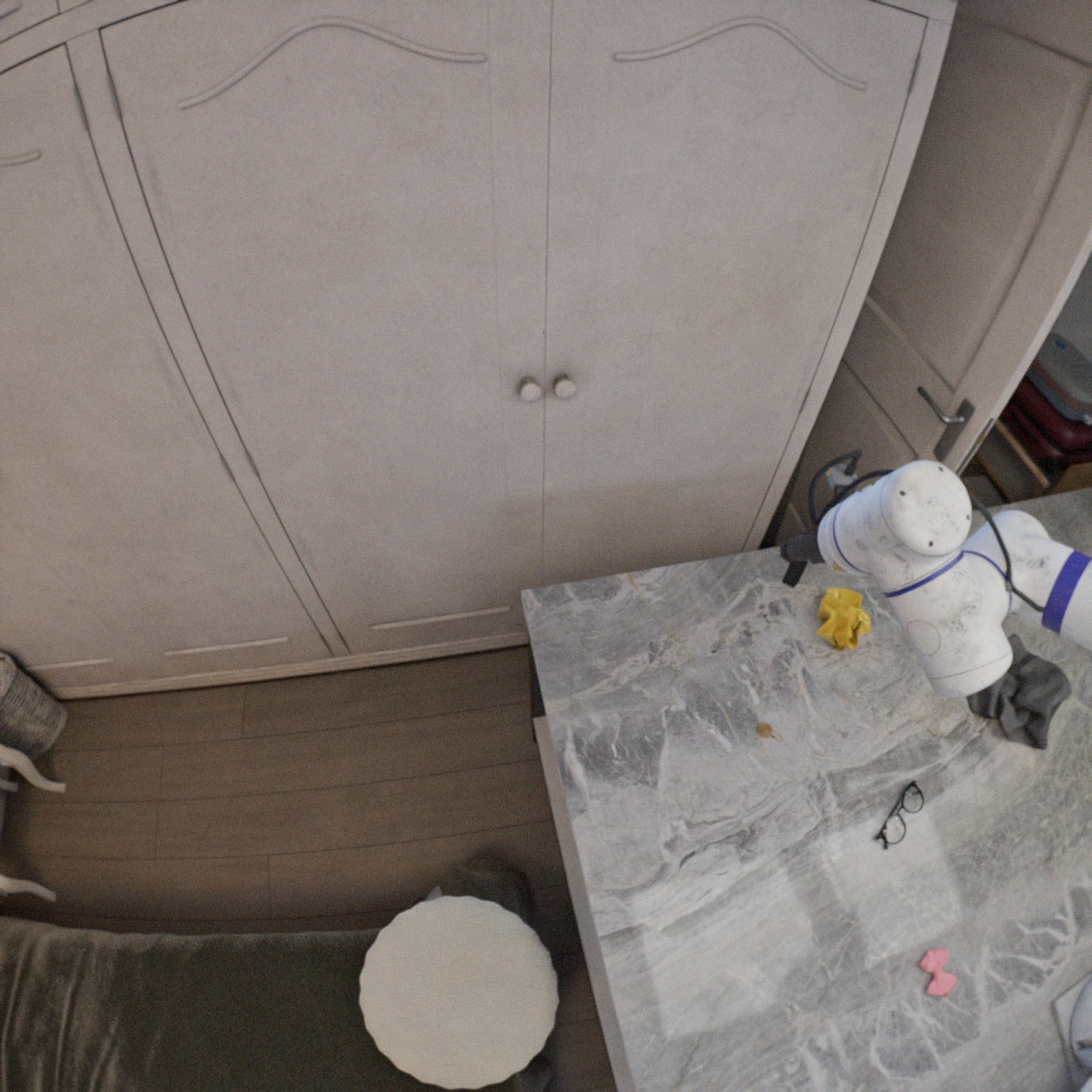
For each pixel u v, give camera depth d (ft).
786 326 3.883
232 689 6.163
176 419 3.473
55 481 3.557
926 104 2.660
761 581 4.024
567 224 3.065
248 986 2.897
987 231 3.439
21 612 4.538
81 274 2.554
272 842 5.194
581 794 3.130
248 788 5.504
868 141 2.852
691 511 5.351
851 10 2.223
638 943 2.651
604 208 3.025
